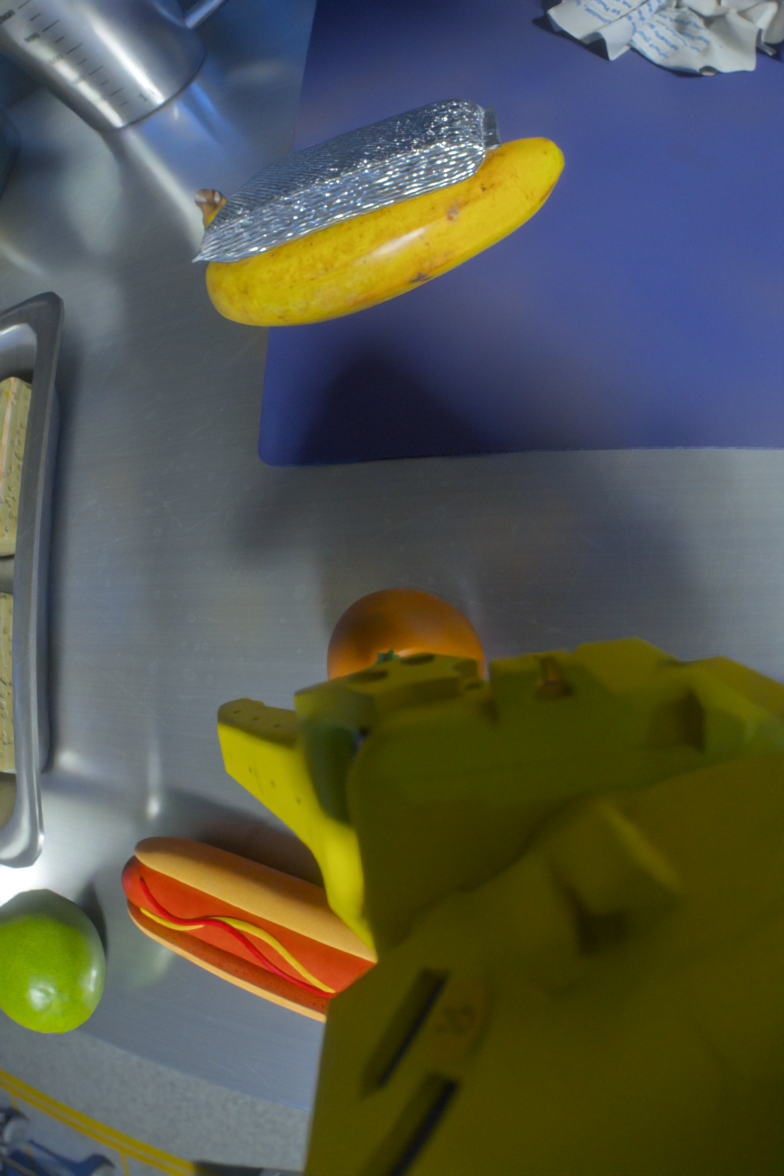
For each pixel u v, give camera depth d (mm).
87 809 250
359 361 227
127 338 271
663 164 195
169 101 294
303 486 231
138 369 266
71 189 310
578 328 201
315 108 252
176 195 276
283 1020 211
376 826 66
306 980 178
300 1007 177
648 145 198
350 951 175
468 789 65
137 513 256
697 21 182
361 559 221
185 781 235
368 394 224
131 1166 1215
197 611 240
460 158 162
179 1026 225
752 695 74
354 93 246
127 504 258
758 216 182
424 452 215
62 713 259
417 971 56
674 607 185
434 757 65
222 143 272
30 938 200
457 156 162
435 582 211
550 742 64
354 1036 55
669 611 186
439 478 215
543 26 218
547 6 219
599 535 195
